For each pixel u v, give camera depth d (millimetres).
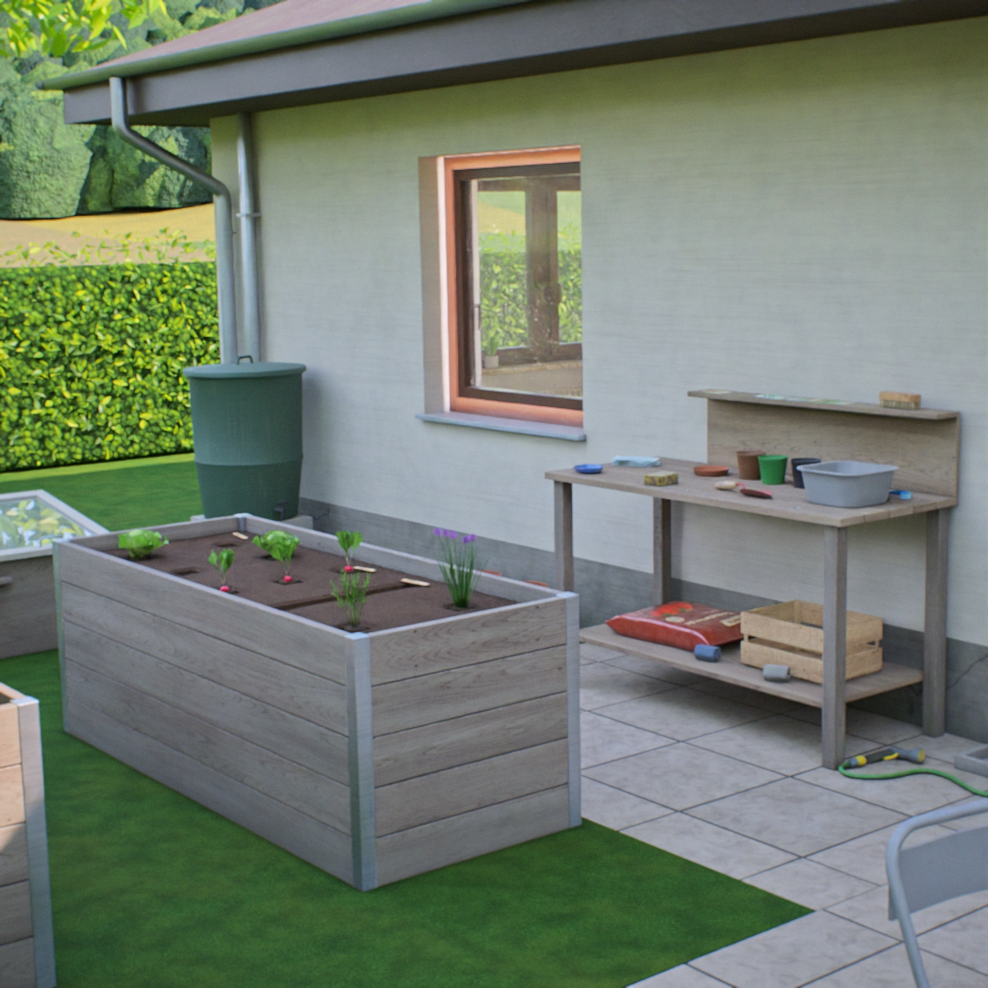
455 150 7825
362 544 5863
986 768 5458
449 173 8133
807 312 6235
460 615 5006
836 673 5510
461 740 4774
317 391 9030
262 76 7931
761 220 6365
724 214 6513
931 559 5805
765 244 6363
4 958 3980
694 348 6726
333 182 8676
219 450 8661
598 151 7045
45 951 4042
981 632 5777
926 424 5813
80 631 5955
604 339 7148
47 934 4040
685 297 6734
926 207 5759
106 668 5812
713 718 6174
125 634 5657
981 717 5817
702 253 6631
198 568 5801
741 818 5135
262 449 8662
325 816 4733
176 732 5431
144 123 9943
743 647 6037
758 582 6591
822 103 6068
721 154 6490
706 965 4119
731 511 6664
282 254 9158
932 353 5808
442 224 8203
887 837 4948
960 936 4256
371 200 8420
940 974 4044
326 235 8785
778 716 6183
